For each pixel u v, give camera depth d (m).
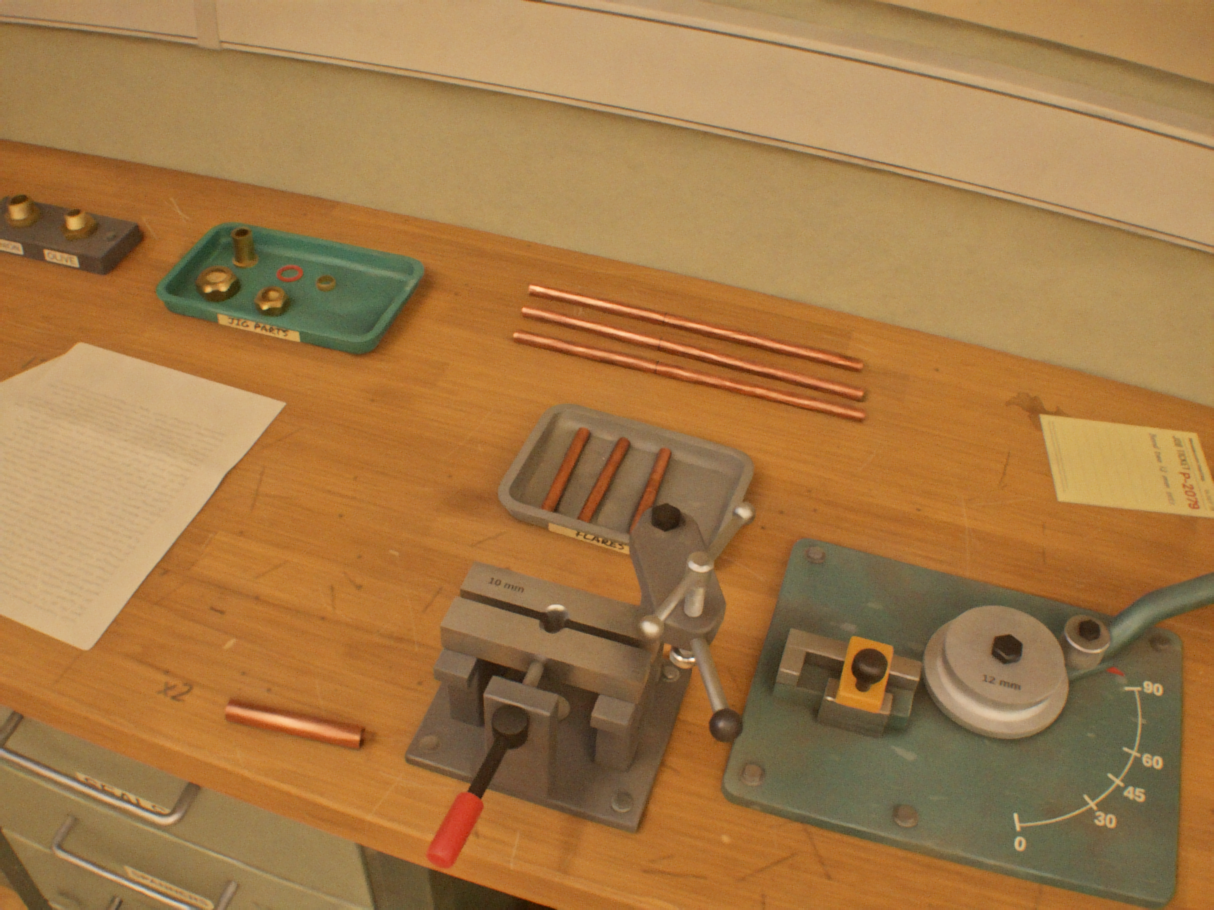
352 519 0.924
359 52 1.069
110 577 0.866
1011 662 0.792
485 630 0.724
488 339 1.084
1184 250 0.993
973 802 0.760
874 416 1.038
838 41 0.946
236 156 1.241
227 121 1.214
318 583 0.878
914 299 1.114
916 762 0.780
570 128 1.106
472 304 1.119
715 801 0.768
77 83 1.236
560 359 1.069
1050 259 1.042
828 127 0.985
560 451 0.982
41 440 0.961
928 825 0.747
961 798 0.762
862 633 0.855
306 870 0.901
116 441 0.962
